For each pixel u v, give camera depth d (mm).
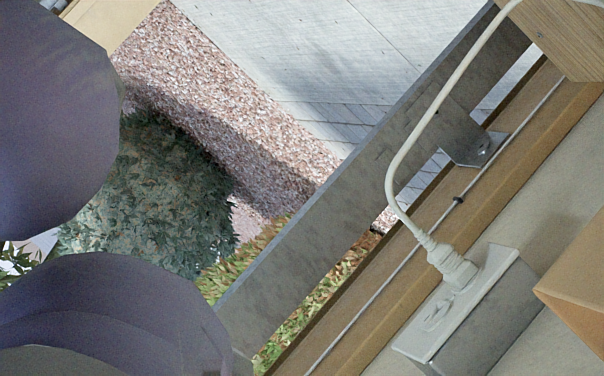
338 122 6141
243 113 7408
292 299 1567
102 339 65
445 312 1274
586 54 1355
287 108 6590
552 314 1262
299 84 6070
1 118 64
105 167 68
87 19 6411
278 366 1643
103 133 67
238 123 7723
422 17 4317
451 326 1256
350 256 7246
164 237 9028
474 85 1606
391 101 5289
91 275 70
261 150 7876
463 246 1481
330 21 5019
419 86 1590
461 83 1602
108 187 9066
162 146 9221
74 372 61
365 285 1561
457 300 1280
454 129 1600
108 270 70
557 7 1315
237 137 8079
